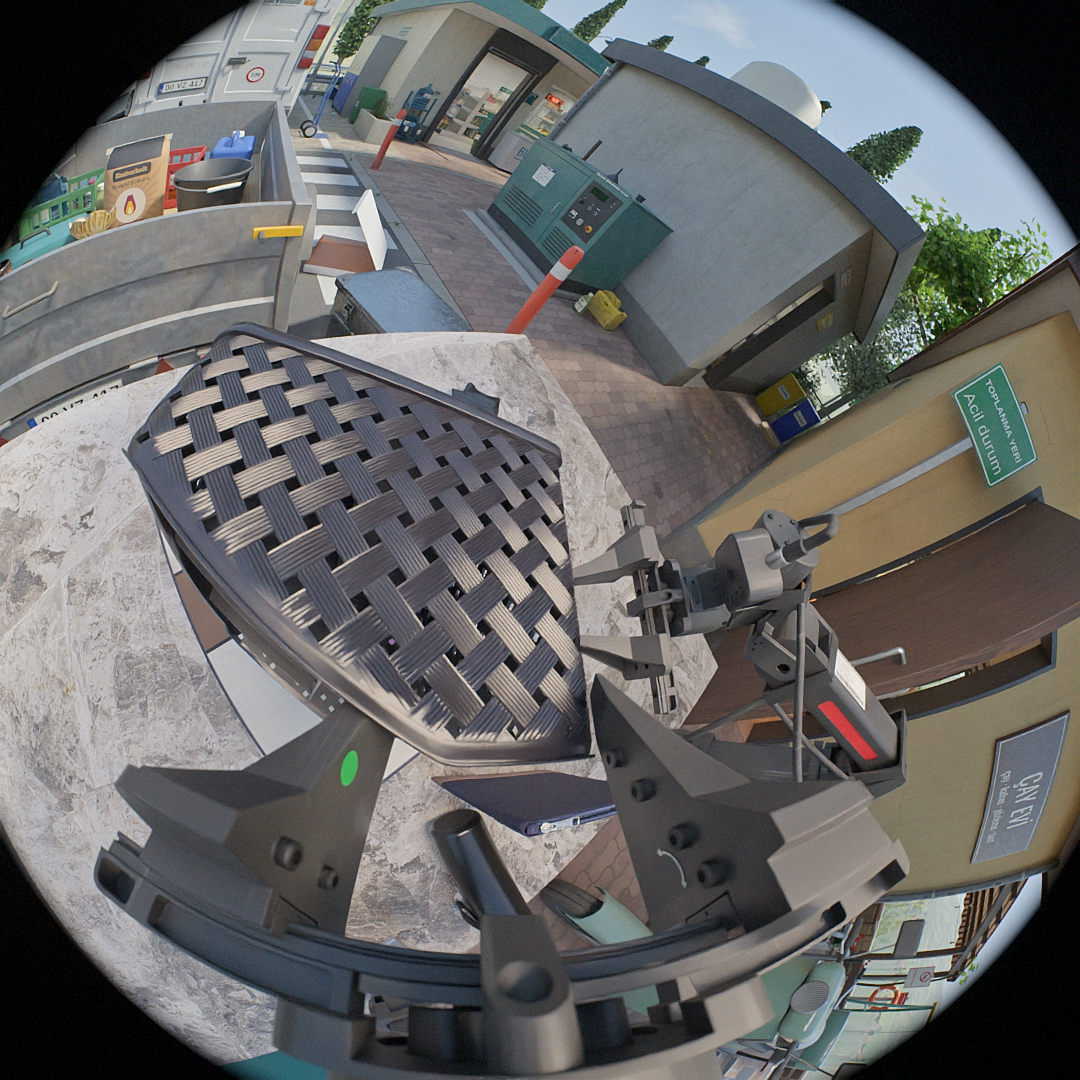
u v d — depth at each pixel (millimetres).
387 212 2017
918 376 1988
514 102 3199
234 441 81
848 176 1101
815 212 1564
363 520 98
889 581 1104
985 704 781
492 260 2479
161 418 66
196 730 252
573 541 685
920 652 619
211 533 68
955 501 863
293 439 95
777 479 1717
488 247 2559
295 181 431
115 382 419
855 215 1339
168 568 291
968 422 664
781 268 2028
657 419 2822
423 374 629
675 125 1808
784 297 2235
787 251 1917
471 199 2960
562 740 101
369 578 92
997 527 683
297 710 336
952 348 1448
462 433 142
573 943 921
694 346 2870
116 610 228
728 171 1827
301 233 482
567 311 2760
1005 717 663
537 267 2716
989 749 718
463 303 2012
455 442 137
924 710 1089
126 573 249
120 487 262
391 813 346
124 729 189
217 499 72
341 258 1572
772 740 1844
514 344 827
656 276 2806
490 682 99
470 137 4542
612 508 788
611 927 665
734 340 2843
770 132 1265
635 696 631
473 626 104
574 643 130
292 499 87
